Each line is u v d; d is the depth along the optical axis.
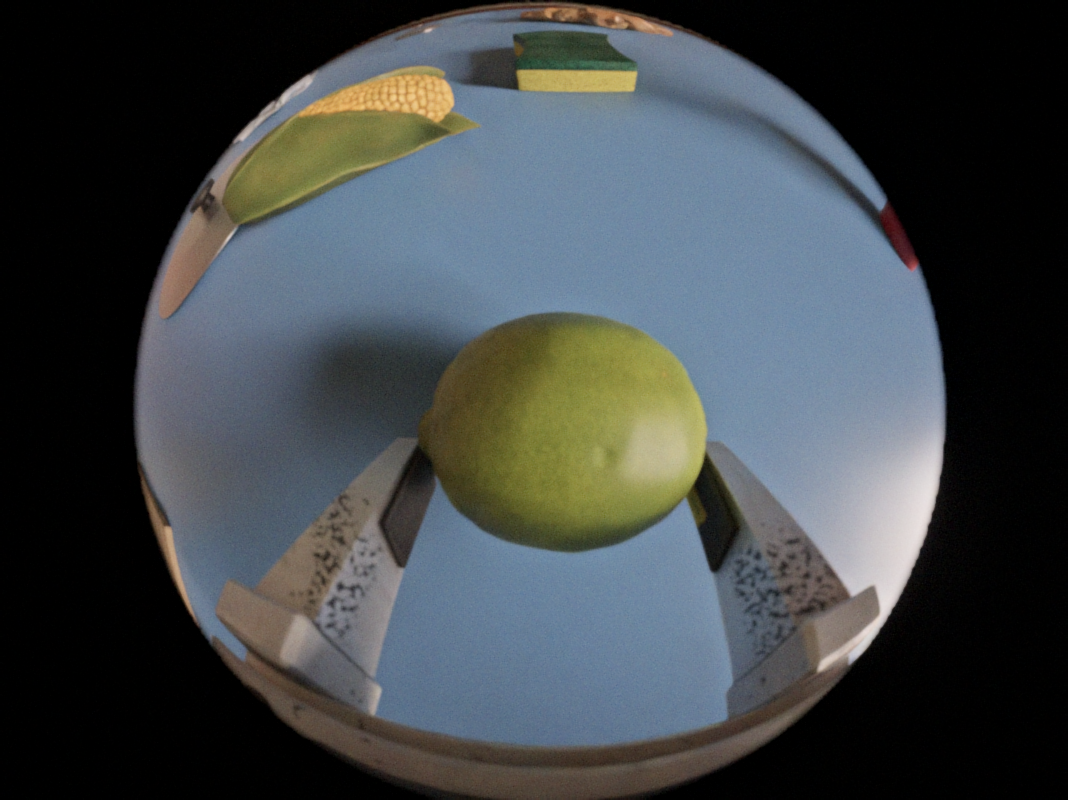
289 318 0.133
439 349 0.126
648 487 0.066
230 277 0.143
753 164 0.139
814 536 0.107
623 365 0.067
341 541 0.061
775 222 0.131
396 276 0.133
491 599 0.110
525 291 0.128
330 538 0.061
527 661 0.105
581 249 0.131
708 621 0.104
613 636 0.106
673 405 0.067
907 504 0.102
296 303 0.134
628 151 0.140
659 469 0.066
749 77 0.170
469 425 0.067
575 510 0.064
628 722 0.097
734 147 0.141
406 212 0.139
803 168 0.140
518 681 0.104
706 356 0.121
